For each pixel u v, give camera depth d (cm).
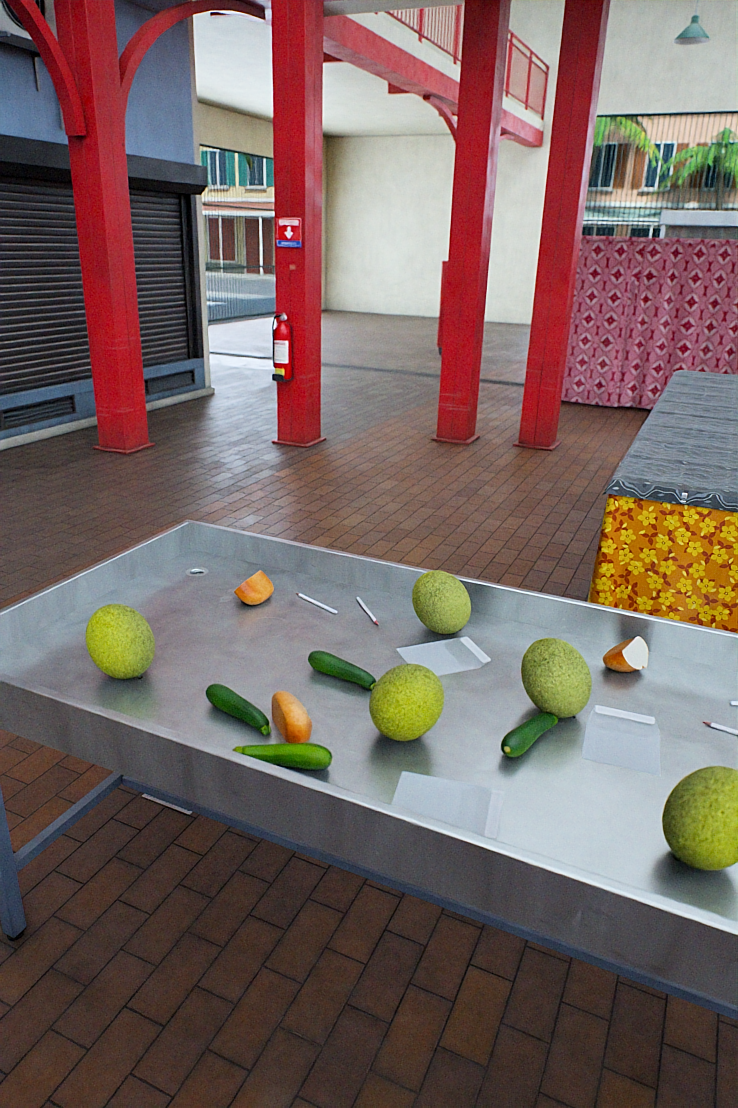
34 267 674.3
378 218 1899.7
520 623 214.7
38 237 671.0
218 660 191.1
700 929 110.4
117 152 593.3
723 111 1543.8
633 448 336.3
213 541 252.9
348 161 1884.5
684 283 843.8
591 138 638.6
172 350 861.0
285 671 187.2
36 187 660.2
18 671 183.5
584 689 166.4
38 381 699.6
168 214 814.8
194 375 890.9
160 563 244.9
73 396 729.5
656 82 1566.7
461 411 722.8
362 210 1910.0
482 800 146.1
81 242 610.9
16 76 614.1
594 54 601.3
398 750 159.6
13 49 607.5
